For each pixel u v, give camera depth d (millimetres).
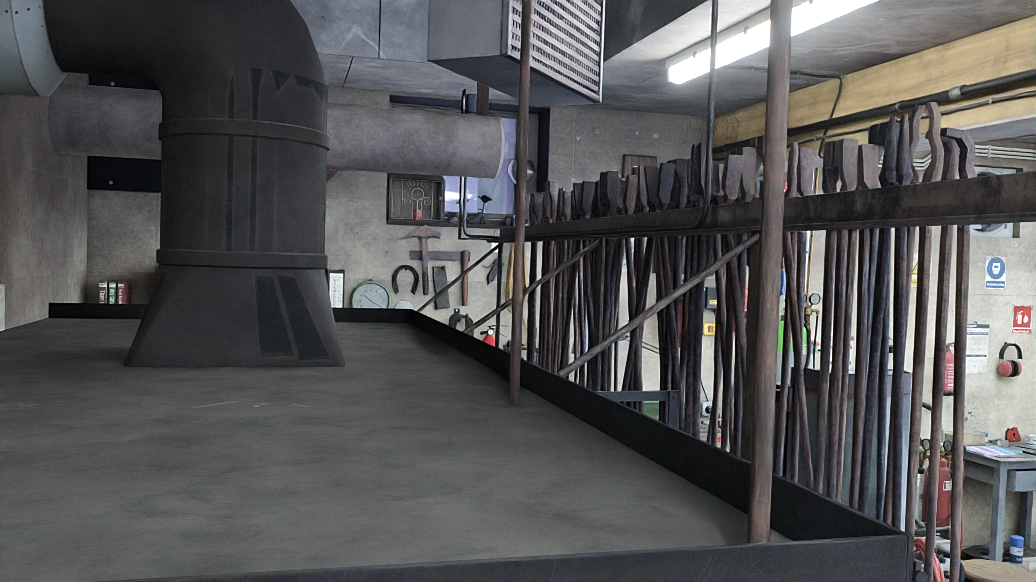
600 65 1665
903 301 996
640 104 4353
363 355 1426
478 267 4371
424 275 4231
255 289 1262
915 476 1021
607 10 3423
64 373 1119
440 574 372
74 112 1967
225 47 1242
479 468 687
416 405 966
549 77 1454
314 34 3446
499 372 1254
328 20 3457
